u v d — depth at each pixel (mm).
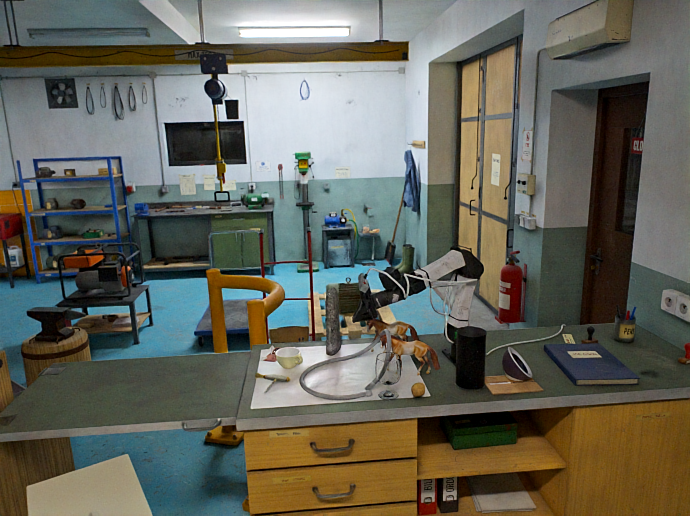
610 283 3154
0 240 7202
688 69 2021
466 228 6080
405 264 6797
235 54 4444
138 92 6942
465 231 6123
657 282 2255
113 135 7035
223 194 7344
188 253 7487
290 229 7543
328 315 2071
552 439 1952
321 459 1730
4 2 4226
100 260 4922
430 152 6177
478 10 4266
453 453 1930
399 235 7711
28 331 5174
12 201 7101
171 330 5094
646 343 2146
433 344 2196
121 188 7200
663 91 2164
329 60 4609
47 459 2012
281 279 6800
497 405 1723
